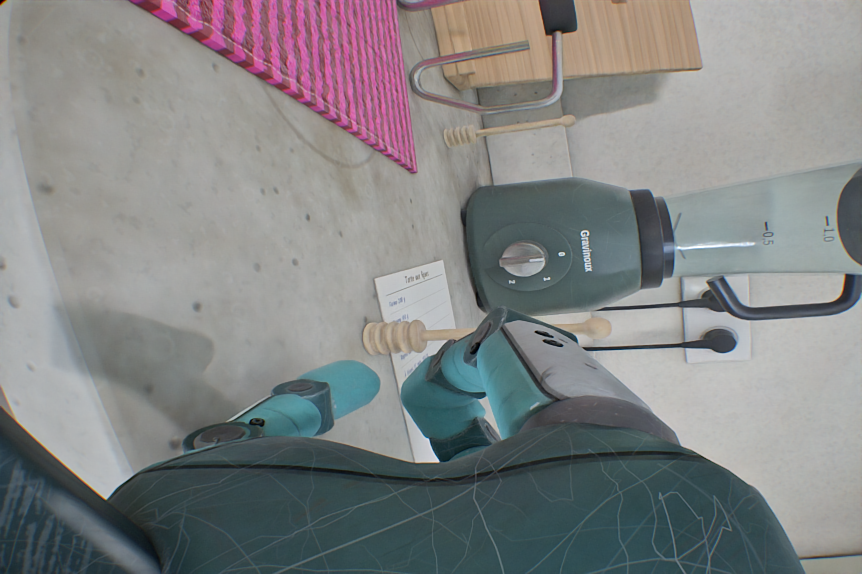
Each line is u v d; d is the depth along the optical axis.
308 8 0.206
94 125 0.108
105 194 0.111
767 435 0.678
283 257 0.180
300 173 0.197
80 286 0.103
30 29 0.089
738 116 0.575
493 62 0.493
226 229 0.152
